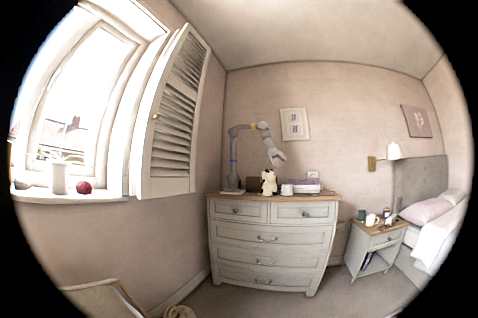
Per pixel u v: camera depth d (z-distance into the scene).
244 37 0.986
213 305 0.510
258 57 1.284
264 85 1.362
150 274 0.428
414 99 0.688
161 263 0.529
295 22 0.723
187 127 0.647
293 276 0.614
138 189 0.382
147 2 0.282
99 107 0.443
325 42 0.883
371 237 0.550
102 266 0.219
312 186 0.793
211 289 0.700
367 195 0.895
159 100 0.458
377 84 0.926
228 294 0.652
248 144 1.327
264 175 0.806
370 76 0.960
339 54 0.990
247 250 0.745
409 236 0.371
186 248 0.761
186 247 0.763
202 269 0.863
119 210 0.407
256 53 1.219
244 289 0.720
